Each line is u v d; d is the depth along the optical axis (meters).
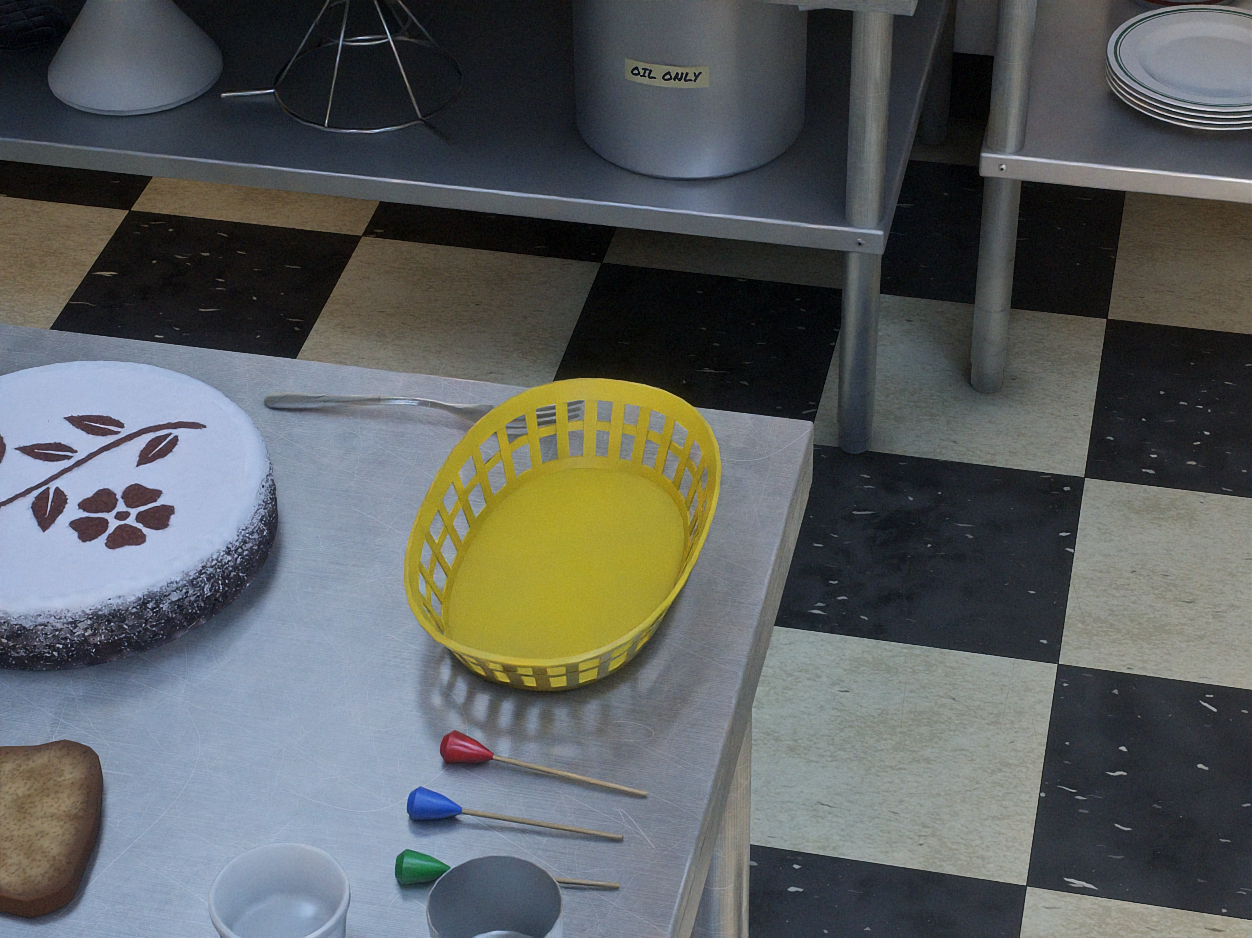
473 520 1.428
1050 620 2.716
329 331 3.138
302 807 1.276
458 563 1.407
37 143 2.912
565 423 1.468
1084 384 3.030
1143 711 2.610
